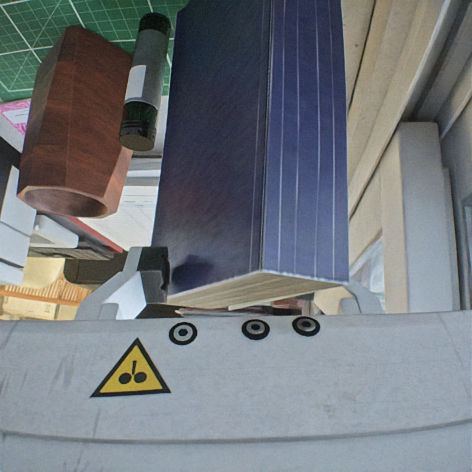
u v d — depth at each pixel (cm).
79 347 11.3
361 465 9.0
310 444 9.4
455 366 10.7
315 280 11.3
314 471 8.9
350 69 29.3
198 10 21.5
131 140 22.9
